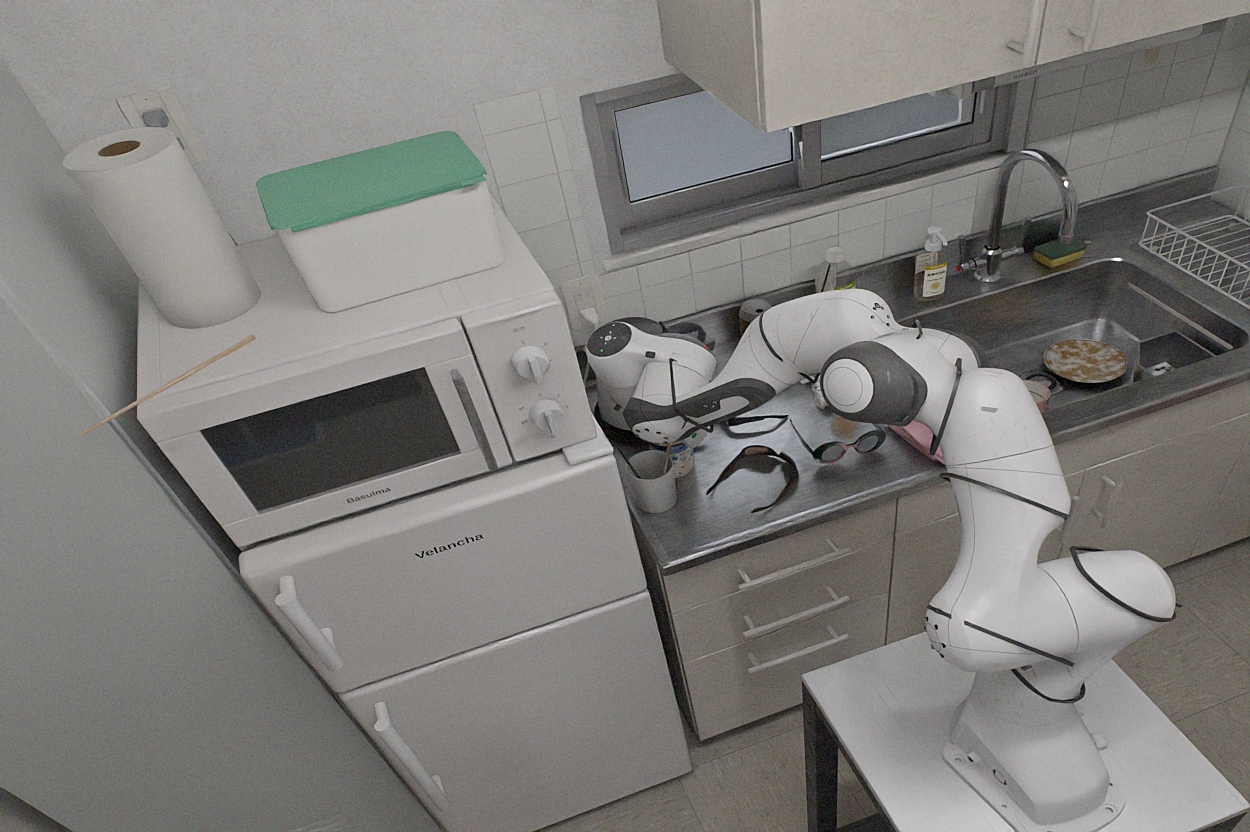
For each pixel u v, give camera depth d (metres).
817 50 1.244
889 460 1.700
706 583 1.671
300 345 1.114
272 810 1.734
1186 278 2.033
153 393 1.065
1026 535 0.988
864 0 1.218
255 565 1.222
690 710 2.016
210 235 1.107
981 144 1.936
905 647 1.386
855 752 1.271
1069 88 1.887
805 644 1.950
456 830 1.883
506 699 1.622
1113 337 2.163
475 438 1.236
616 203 1.776
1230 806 1.169
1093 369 2.077
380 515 1.268
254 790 1.670
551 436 1.280
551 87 1.519
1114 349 2.106
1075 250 2.093
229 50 1.326
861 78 1.296
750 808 2.045
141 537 1.202
